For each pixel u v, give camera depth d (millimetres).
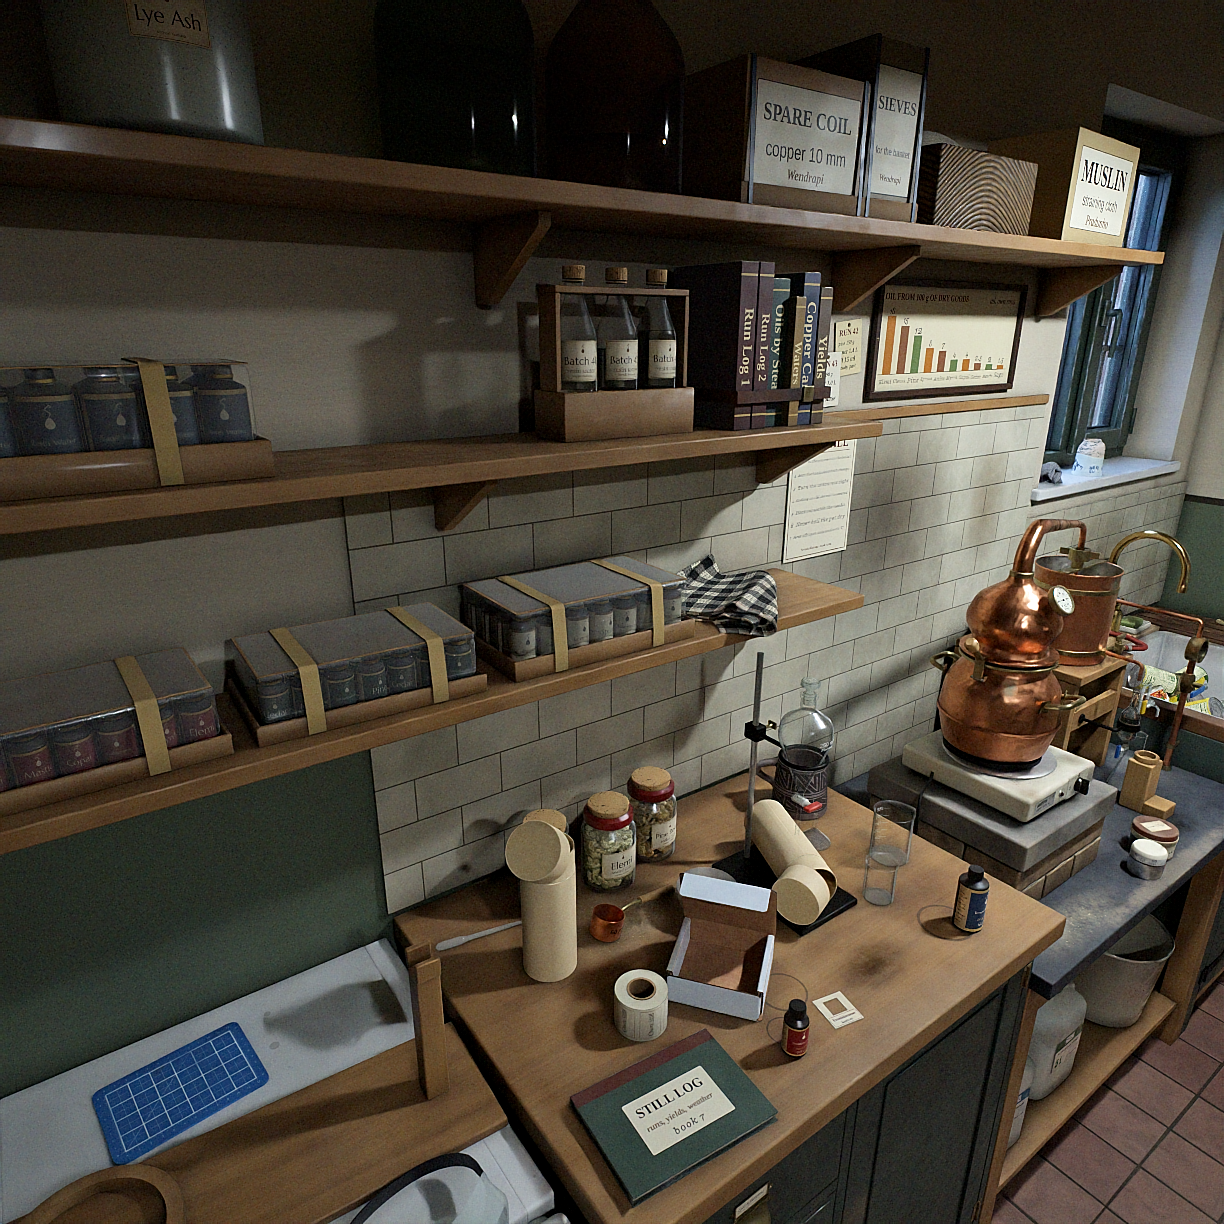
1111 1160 1865
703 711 1621
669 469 1403
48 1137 997
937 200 1315
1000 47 1614
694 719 1612
